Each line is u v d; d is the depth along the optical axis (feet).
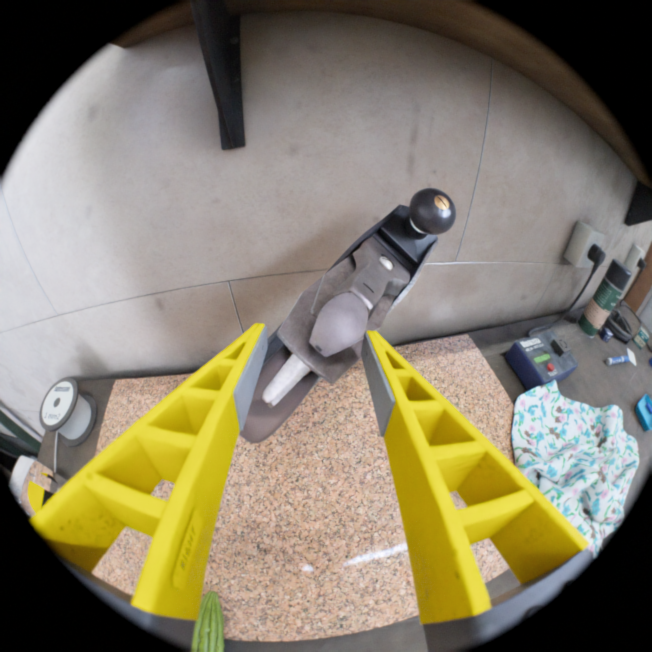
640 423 0.701
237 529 0.651
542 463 0.655
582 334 1.350
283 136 0.613
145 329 0.981
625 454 0.597
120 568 0.417
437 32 0.363
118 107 0.389
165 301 0.913
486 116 0.600
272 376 0.321
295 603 0.465
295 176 0.710
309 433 0.944
